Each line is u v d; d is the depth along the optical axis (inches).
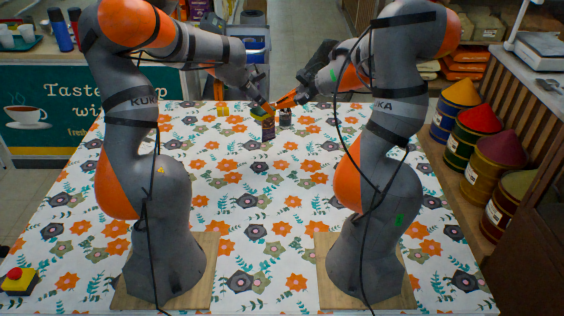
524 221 59.49
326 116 80.12
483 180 75.91
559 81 76.39
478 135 80.77
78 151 69.26
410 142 73.68
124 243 53.58
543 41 81.99
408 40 35.83
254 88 55.82
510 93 83.09
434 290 48.93
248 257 52.26
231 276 49.89
